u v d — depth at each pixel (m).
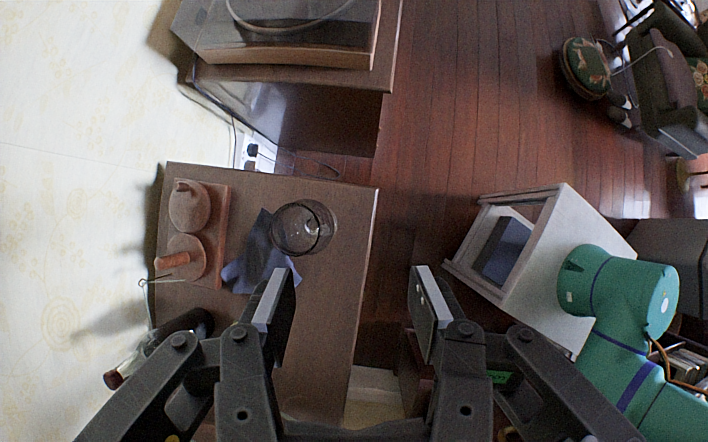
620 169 1.147
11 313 0.154
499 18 1.189
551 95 1.172
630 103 1.147
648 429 0.179
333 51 0.415
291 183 0.483
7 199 0.162
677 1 0.513
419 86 1.199
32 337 0.187
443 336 0.078
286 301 0.101
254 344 0.069
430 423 0.056
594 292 0.456
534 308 0.582
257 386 0.051
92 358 0.319
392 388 1.023
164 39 0.431
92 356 0.320
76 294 0.303
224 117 0.760
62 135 0.255
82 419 0.242
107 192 0.376
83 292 0.321
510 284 0.608
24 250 0.196
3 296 0.144
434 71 1.197
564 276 0.556
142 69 0.399
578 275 0.519
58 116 0.239
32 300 0.202
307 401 0.474
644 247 0.940
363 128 0.775
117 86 0.349
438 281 0.107
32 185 0.209
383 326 1.185
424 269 0.109
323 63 0.460
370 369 1.164
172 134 0.542
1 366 0.105
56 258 0.263
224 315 0.483
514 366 0.065
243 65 0.492
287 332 0.099
